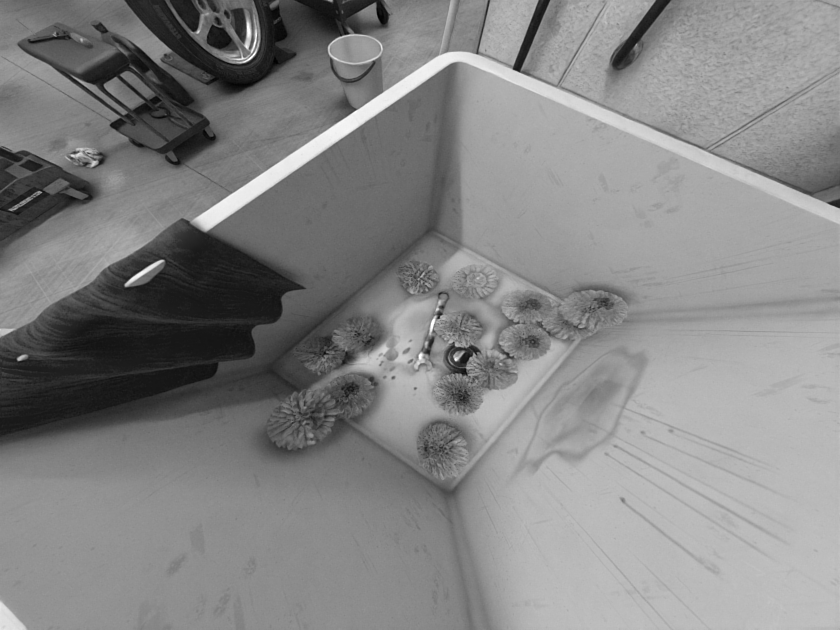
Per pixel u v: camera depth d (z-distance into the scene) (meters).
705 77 0.404
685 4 0.354
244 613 0.144
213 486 0.198
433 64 0.196
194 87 1.318
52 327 0.134
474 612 0.221
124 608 0.123
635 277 0.306
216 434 0.244
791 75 0.359
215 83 1.328
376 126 0.191
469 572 0.256
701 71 0.401
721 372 0.232
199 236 0.153
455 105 0.235
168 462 0.196
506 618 0.204
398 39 1.437
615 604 0.167
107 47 0.808
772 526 0.146
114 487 0.164
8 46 1.383
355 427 0.398
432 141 0.263
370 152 0.208
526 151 0.237
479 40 0.526
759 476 0.165
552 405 0.363
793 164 0.438
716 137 0.461
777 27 0.332
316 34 1.440
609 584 0.176
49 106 1.271
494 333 0.445
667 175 0.191
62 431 0.176
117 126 1.119
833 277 0.191
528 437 0.348
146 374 0.213
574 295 0.381
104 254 1.058
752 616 0.129
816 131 0.392
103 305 0.140
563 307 0.382
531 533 0.243
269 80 1.338
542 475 0.284
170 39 1.013
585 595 0.181
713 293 0.264
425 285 0.407
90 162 1.176
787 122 0.400
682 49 0.392
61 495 0.147
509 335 0.413
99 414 0.200
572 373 0.387
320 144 0.174
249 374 0.370
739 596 0.136
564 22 0.436
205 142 1.222
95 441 0.182
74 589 0.120
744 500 0.162
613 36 0.419
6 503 0.133
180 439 0.219
